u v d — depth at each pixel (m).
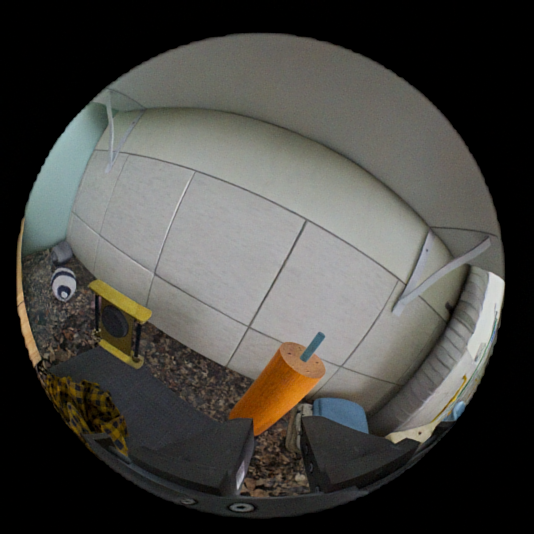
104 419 0.097
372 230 0.263
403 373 0.313
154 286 0.322
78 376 0.126
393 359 0.307
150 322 0.341
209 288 0.310
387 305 0.285
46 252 0.228
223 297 0.311
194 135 0.255
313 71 0.081
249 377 0.343
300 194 0.265
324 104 0.136
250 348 0.327
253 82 0.132
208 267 0.303
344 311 0.296
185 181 0.276
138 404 0.166
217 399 0.253
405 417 0.230
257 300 0.306
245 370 0.340
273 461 0.166
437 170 0.108
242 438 0.068
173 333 0.339
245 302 0.309
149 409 0.170
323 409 0.262
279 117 0.208
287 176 0.261
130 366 0.216
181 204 0.285
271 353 0.325
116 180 0.286
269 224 0.279
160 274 0.315
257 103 0.185
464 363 0.289
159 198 0.286
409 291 0.270
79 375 0.129
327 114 0.154
